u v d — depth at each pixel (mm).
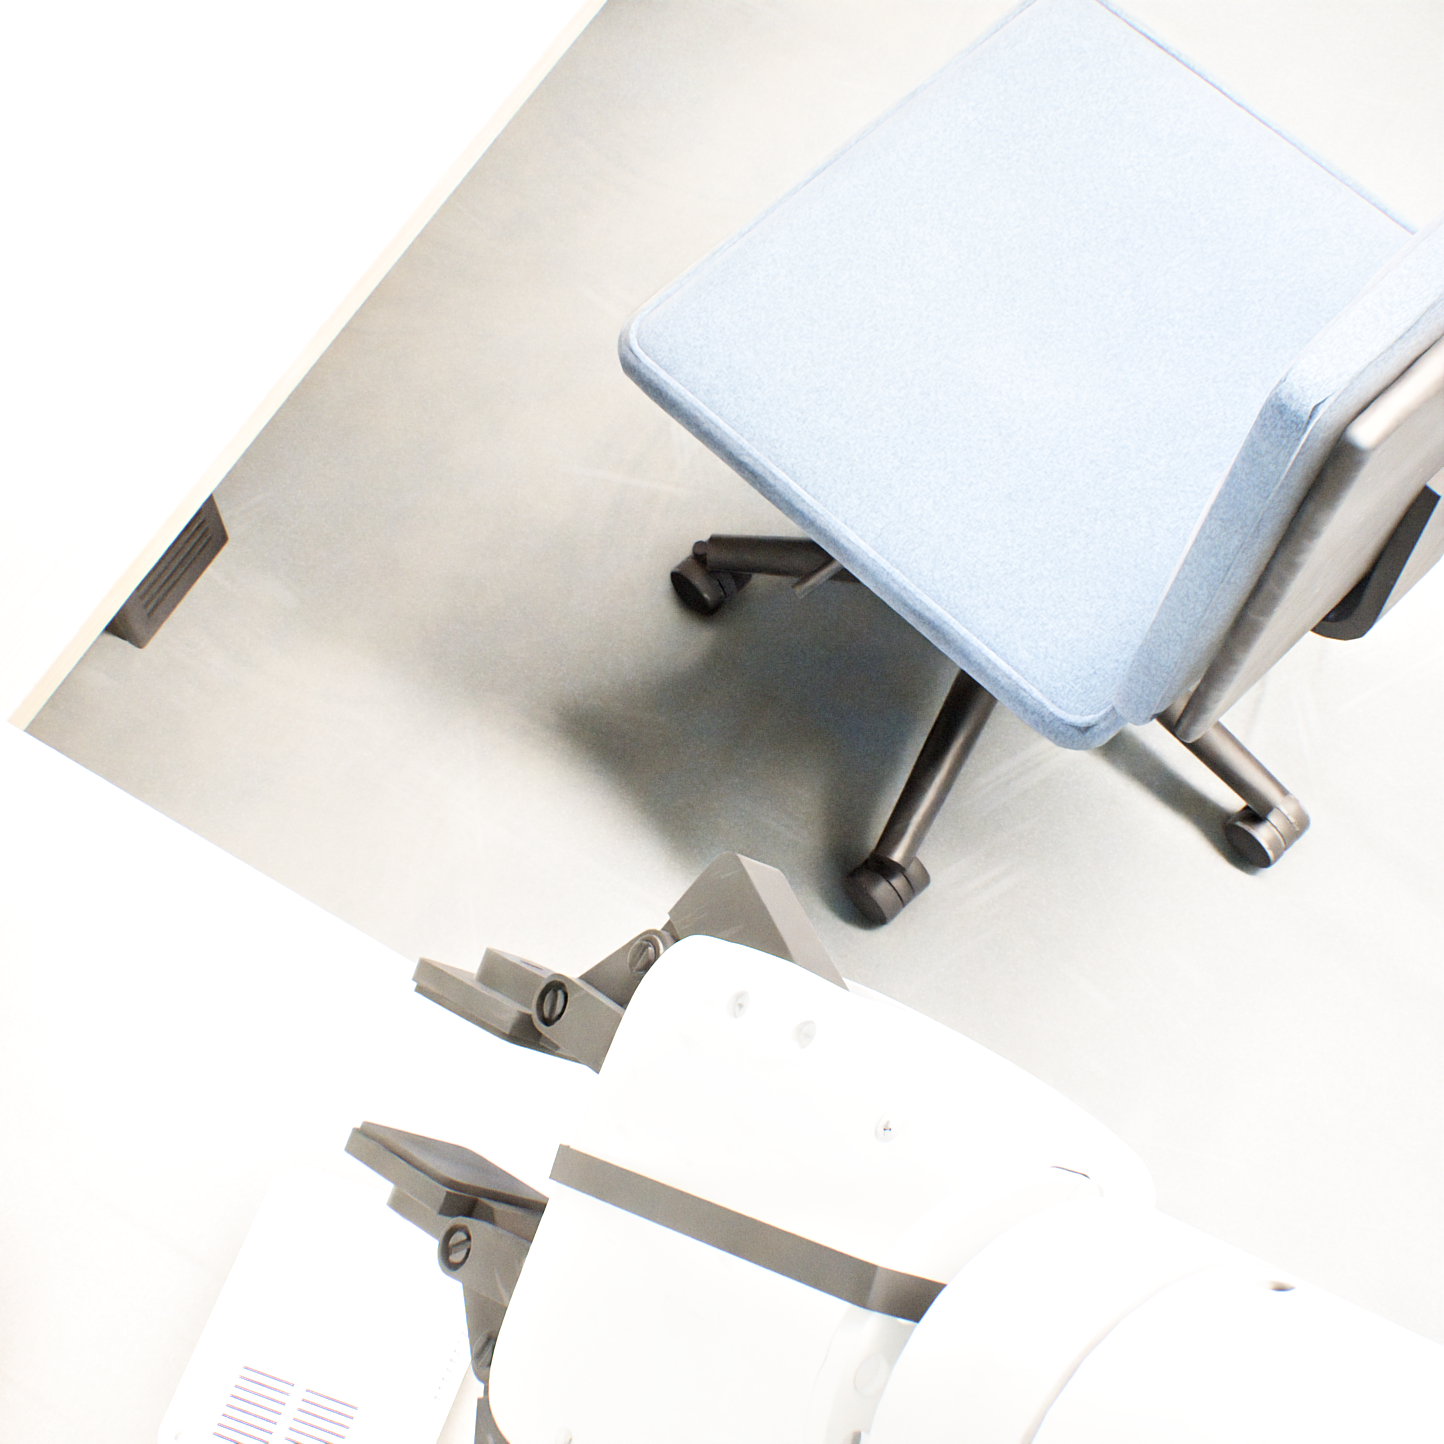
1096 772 2116
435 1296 938
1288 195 1796
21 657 1337
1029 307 1760
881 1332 391
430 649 2166
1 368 1412
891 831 2007
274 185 1463
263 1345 942
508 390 2272
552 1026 501
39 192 1462
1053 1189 408
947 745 2020
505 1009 509
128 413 1399
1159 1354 358
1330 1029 2022
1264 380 1722
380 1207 962
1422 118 2395
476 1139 1010
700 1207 432
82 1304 983
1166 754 2122
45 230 1451
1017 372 1730
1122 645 1653
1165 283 1765
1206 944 2053
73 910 1051
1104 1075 2008
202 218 1453
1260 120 1837
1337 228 1784
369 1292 944
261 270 1438
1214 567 1386
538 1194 529
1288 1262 1945
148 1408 966
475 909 2068
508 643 2168
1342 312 1259
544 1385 459
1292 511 1346
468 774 2118
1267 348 1734
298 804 2107
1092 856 2085
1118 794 2108
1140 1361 358
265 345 1417
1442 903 2066
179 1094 1018
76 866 1059
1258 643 1459
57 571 1359
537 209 2354
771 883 490
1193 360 1734
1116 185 1804
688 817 2101
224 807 2106
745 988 454
